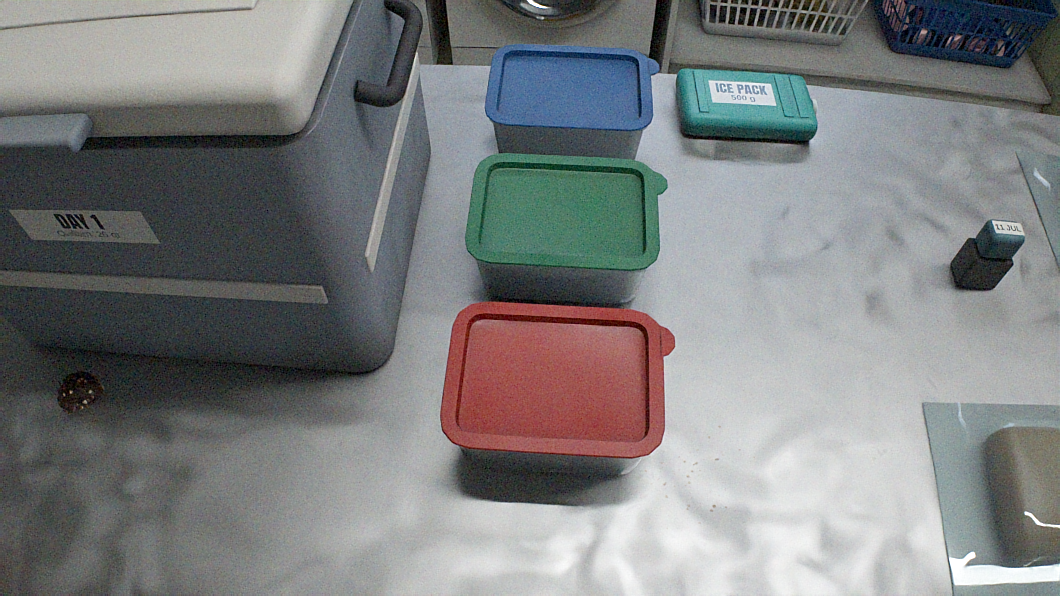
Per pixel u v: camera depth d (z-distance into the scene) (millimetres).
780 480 650
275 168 475
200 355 717
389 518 641
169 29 455
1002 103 2131
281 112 433
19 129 434
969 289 755
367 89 541
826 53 2155
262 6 462
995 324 730
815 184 839
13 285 628
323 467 668
